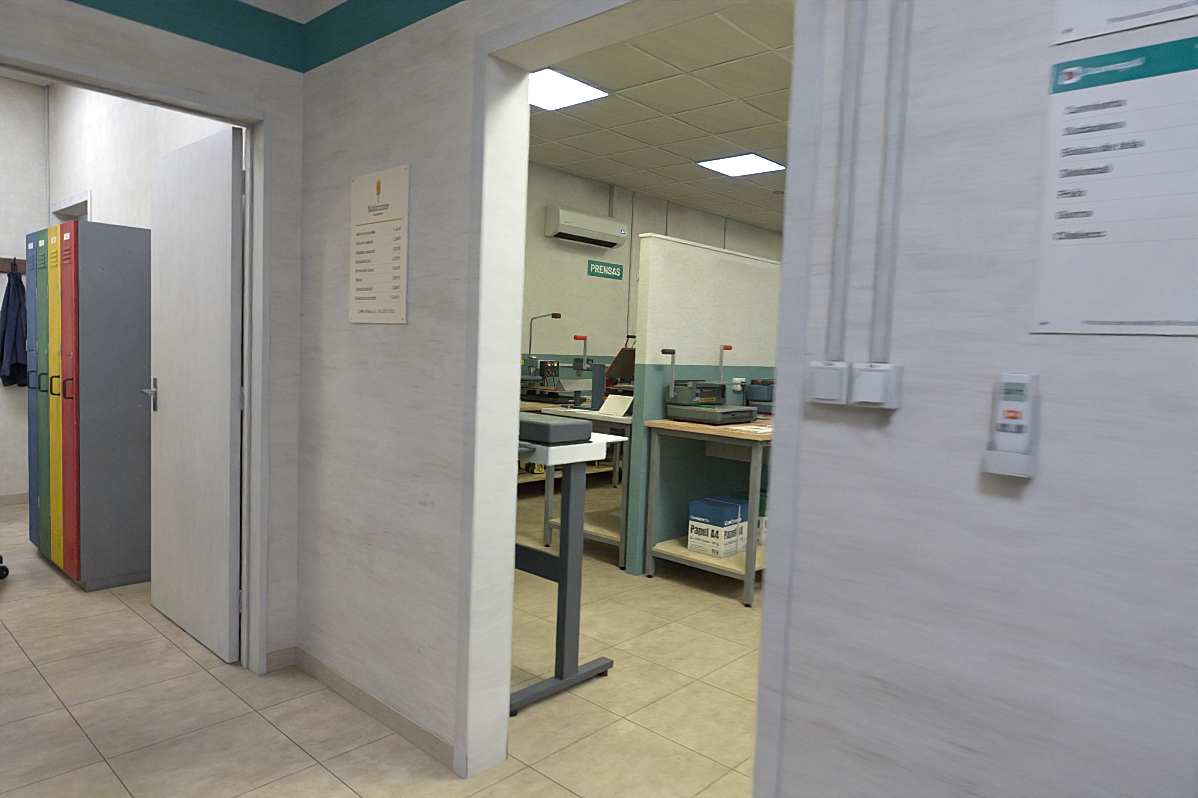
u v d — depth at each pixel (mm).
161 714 2550
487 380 2187
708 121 5562
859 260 1401
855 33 1380
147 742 2373
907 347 1346
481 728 2274
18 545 4433
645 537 4369
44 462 4030
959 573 1296
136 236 3727
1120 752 1145
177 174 3186
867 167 1387
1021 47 1213
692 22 3904
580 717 2648
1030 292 1212
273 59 2743
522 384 7173
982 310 1261
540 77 4755
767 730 1547
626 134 5981
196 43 2551
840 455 1436
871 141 1381
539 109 5440
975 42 1259
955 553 1299
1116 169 1129
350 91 2603
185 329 3166
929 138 1312
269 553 2874
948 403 1301
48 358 3918
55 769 2208
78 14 2303
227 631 2943
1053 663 1203
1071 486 1180
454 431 2250
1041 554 1211
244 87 2676
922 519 1335
